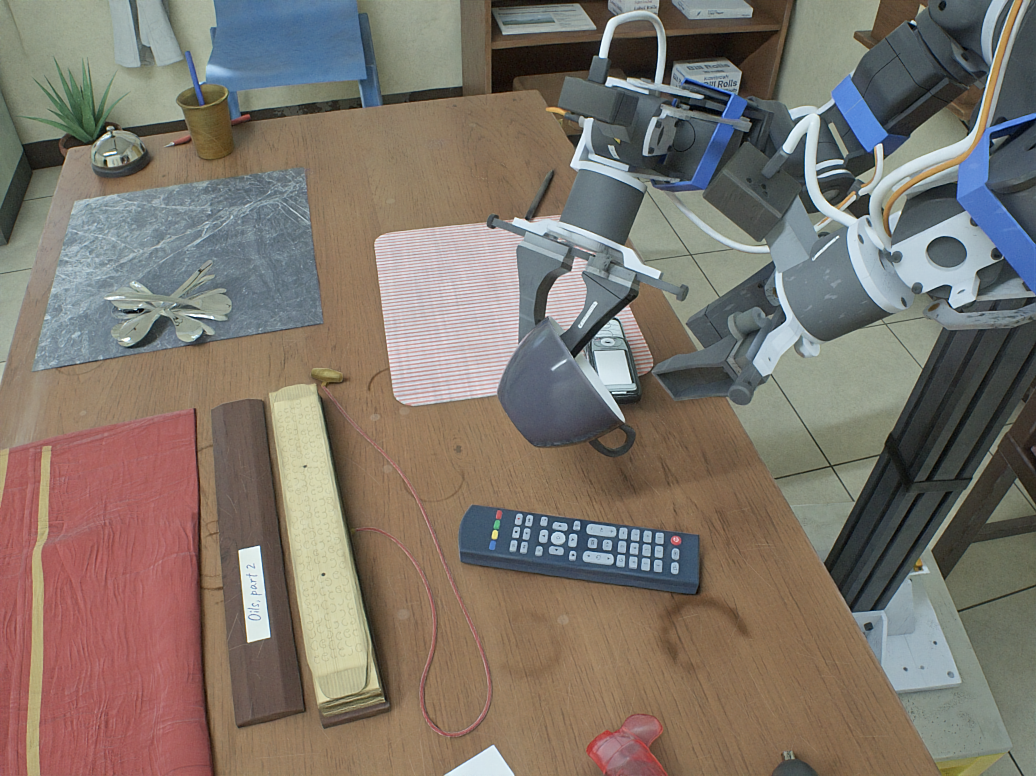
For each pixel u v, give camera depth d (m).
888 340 2.072
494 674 0.626
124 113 2.554
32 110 2.454
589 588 0.683
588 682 0.624
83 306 0.923
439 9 2.604
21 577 0.665
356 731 0.591
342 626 0.611
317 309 0.926
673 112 0.611
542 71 2.801
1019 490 1.729
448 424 0.810
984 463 1.783
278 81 2.086
